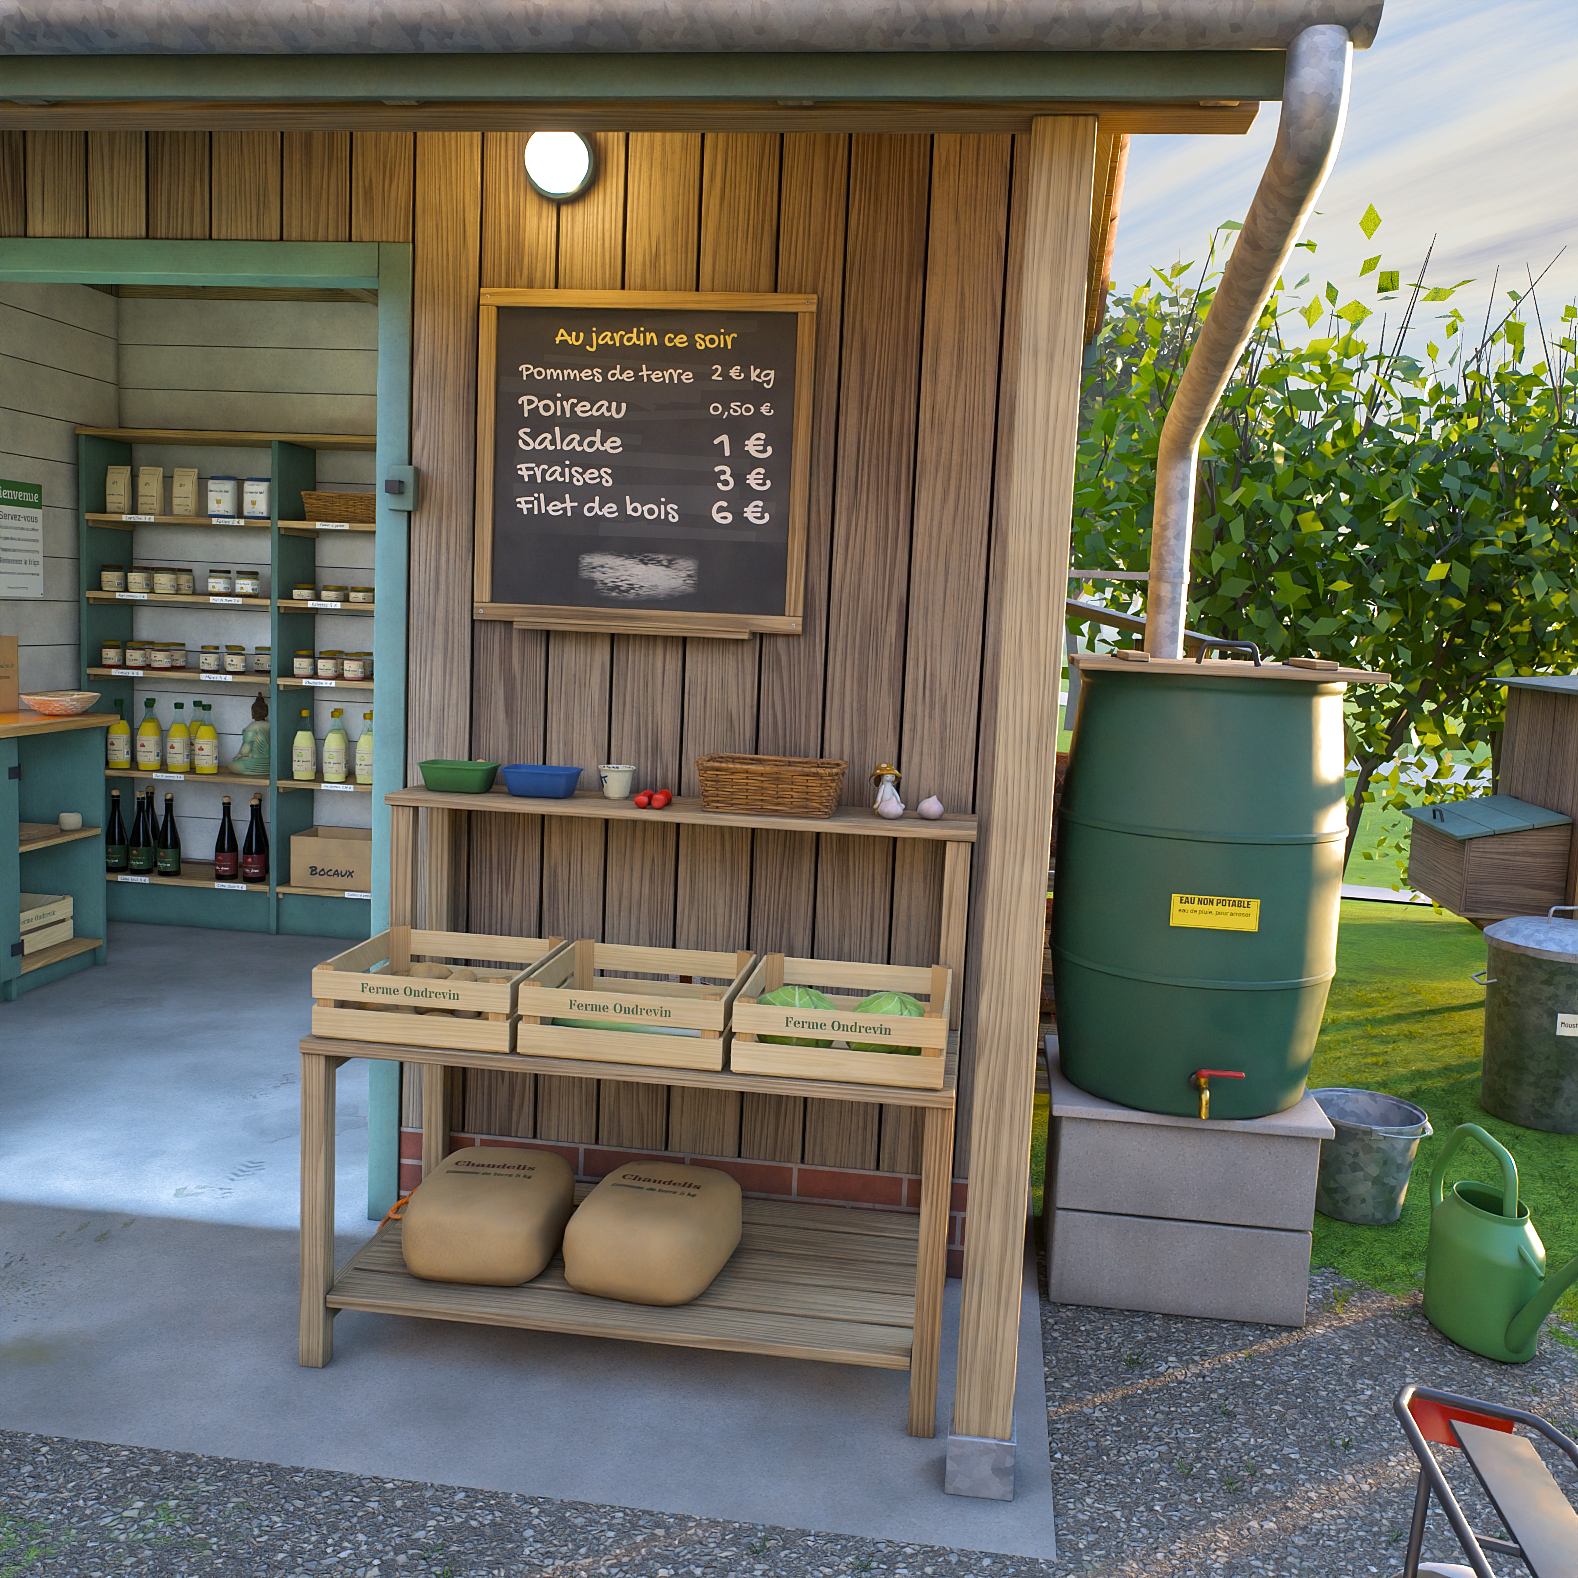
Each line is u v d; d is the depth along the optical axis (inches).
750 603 117.75
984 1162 89.65
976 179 112.38
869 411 115.29
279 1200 131.49
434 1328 109.82
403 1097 126.73
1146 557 240.38
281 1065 168.59
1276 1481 95.20
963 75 78.60
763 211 114.74
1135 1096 115.08
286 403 235.42
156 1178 135.12
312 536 234.35
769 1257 112.09
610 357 117.10
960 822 112.05
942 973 107.54
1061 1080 122.27
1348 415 235.54
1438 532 273.00
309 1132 101.58
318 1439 94.83
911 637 116.76
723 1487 91.61
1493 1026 169.97
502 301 117.30
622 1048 97.93
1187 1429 100.90
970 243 112.94
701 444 116.89
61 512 226.09
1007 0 73.38
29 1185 132.31
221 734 242.92
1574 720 196.19
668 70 80.60
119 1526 85.48
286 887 230.41
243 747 233.37
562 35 77.50
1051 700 86.14
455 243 118.20
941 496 115.27
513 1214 105.03
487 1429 96.83
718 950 121.61
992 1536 87.92
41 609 222.76
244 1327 108.71
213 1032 179.85
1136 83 77.50
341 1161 141.09
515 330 117.87
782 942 120.84
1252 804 109.61
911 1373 97.73
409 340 119.31
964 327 113.67
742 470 116.68
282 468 224.73
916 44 75.95
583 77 81.24
